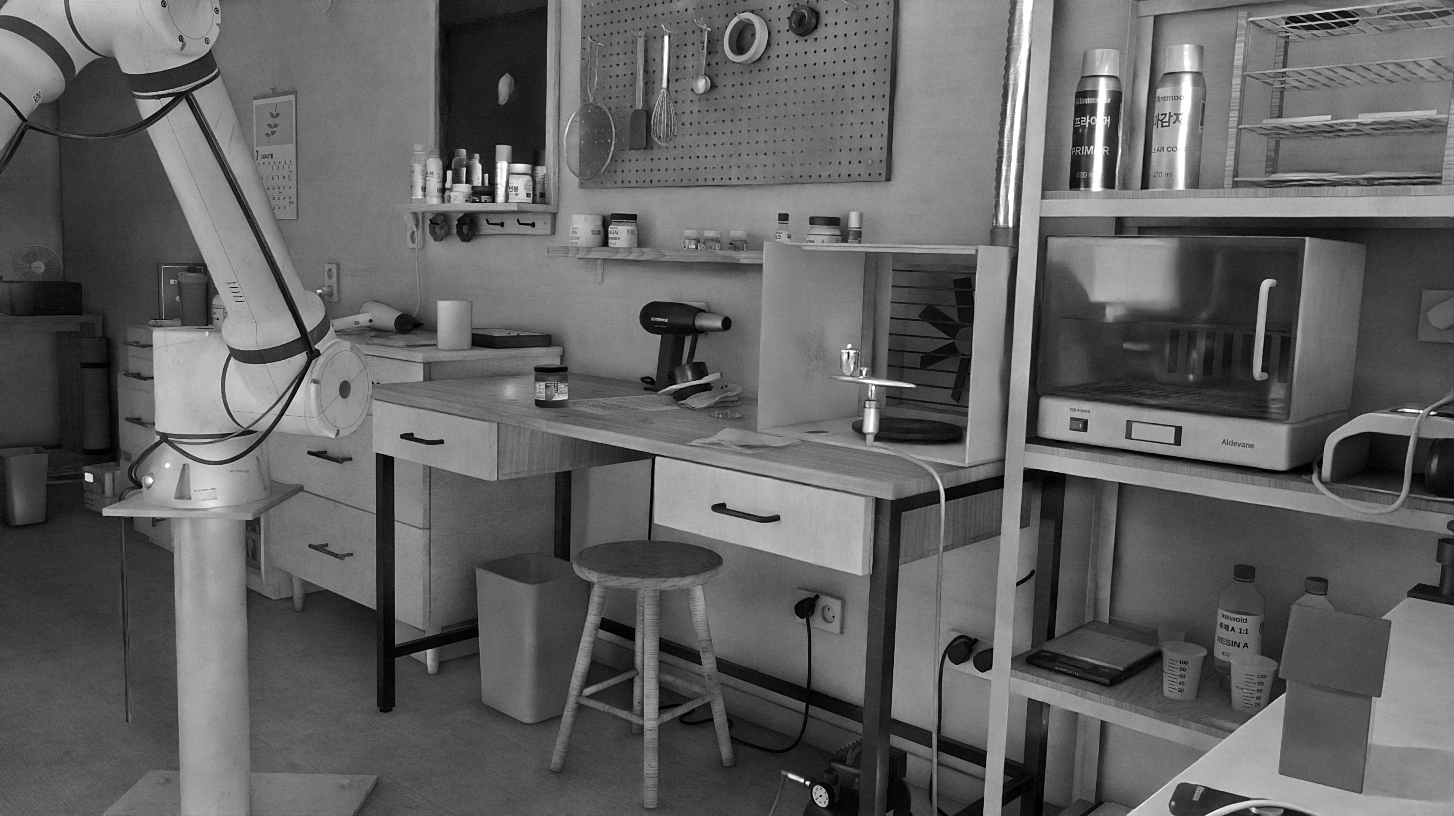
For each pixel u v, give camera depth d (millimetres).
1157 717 1622
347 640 3082
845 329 2171
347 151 3654
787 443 1871
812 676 2508
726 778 2337
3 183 5230
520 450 2275
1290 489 1482
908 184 2256
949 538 1803
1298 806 624
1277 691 1715
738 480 1788
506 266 3140
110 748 2382
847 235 2363
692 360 2535
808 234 2318
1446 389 1665
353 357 1882
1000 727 1789
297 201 3893
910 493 1623
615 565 2255
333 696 2696
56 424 5498
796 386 2082
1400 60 1430
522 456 2280
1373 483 1484
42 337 5414
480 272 3222
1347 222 1713
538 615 2534
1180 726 1601
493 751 2427
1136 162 1930
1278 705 814
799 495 1707
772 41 2438
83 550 3884
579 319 2950
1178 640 1957
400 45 3412
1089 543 2053
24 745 2383
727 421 2145
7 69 1471
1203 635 1927
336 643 3056
